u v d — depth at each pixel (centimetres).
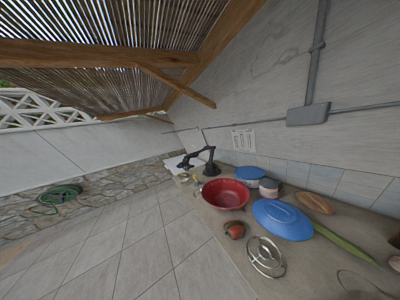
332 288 26.7
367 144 35.4
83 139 147.6
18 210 132.1
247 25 42.7
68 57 40.5
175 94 117.6
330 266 30.4
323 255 32.9
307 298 25.9
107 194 177.4
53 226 150.7
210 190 68.4
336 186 48.2
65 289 79.9
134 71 67.3
